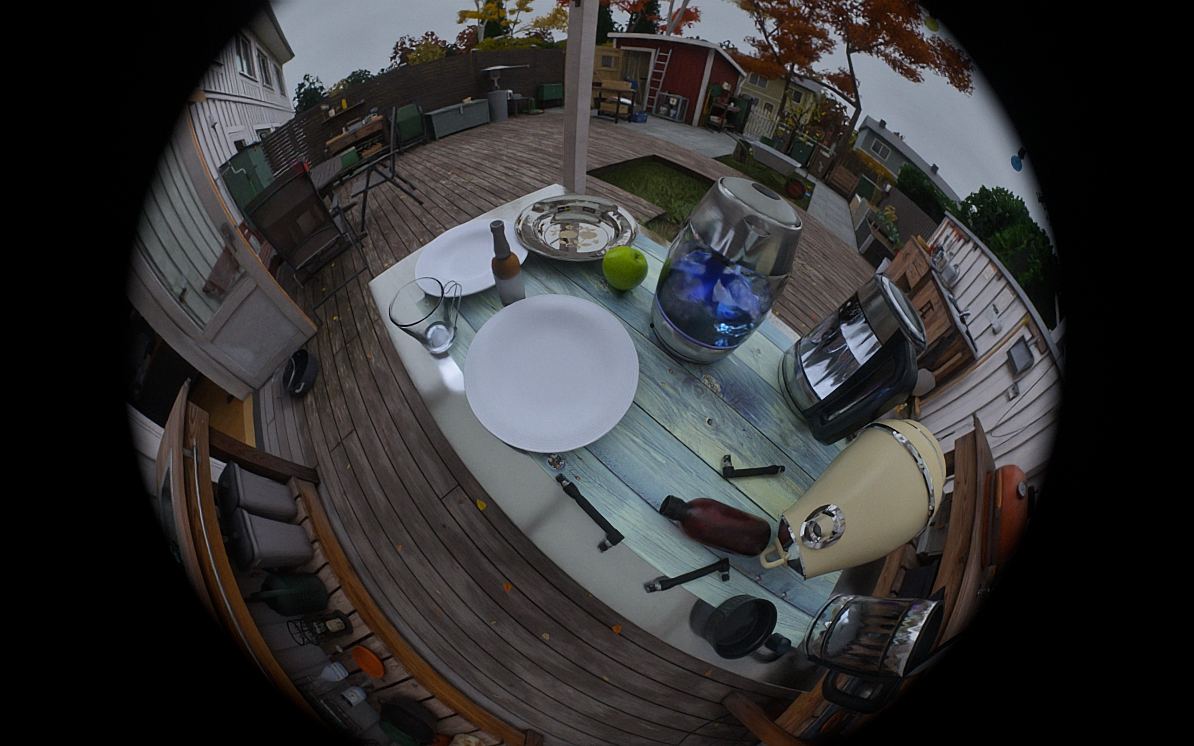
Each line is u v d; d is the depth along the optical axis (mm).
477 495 925
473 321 396
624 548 243
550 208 539
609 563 232
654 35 3618
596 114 4842
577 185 1371
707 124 5587
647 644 593
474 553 785
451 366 352
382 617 453
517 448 300
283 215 707
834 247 2441
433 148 3330
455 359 357
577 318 383
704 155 3549
